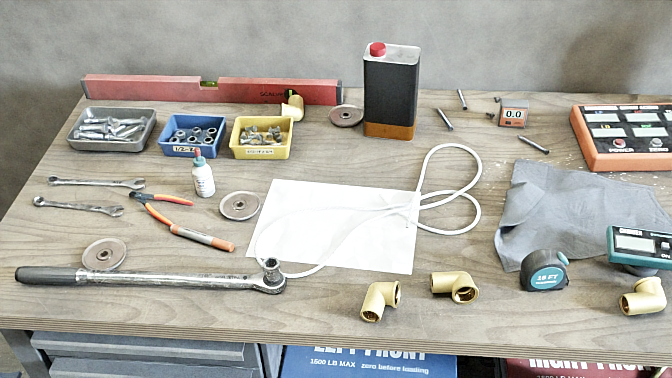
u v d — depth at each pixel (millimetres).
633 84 1507
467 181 1307
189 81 1503
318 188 1304
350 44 1502
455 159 1357
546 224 1195
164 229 1236
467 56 1496
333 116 1468
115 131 1418
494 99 1508
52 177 1342
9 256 1198
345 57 1527
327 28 1480
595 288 1102
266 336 1071
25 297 1127
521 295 1096
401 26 1460
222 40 1525
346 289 1117
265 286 1104
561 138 1396
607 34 1429
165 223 1241
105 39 1552
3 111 1731
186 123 1449
